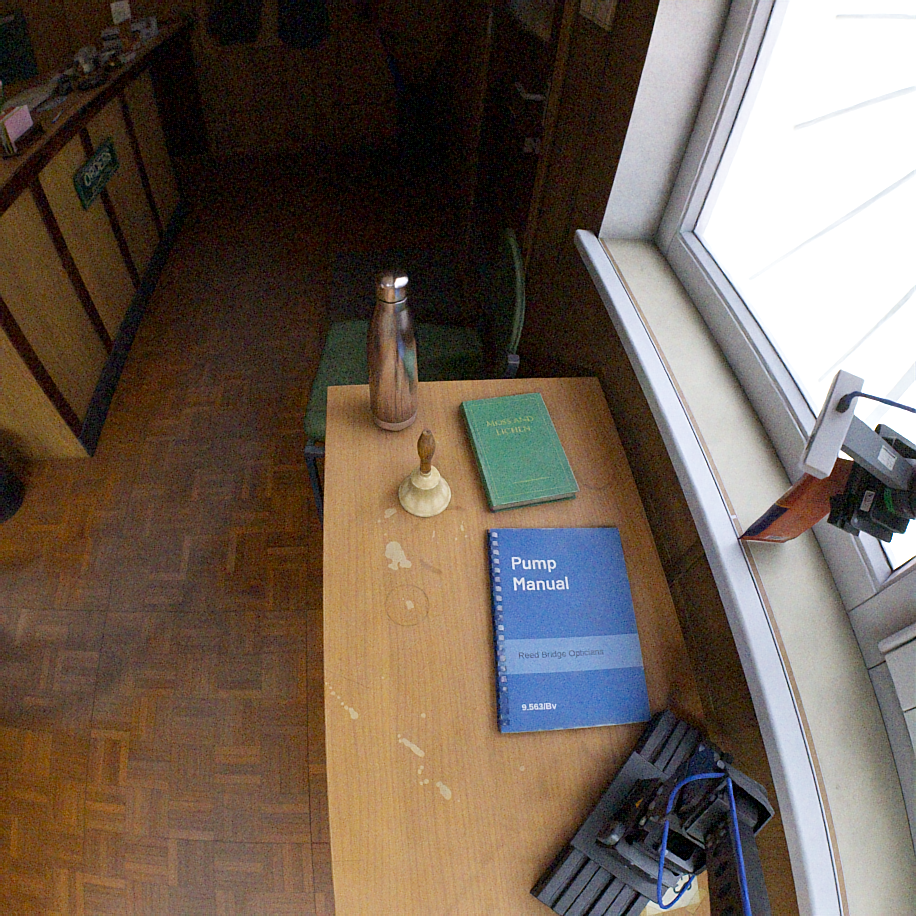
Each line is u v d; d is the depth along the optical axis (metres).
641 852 0.461
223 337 2.075
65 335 1.532
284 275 2.331
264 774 1.177
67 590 1.406
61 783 1.078
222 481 1.678
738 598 0.587
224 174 2.947
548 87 1.194
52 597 1.386
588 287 1.111
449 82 2.836
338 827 0.555
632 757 0.580
